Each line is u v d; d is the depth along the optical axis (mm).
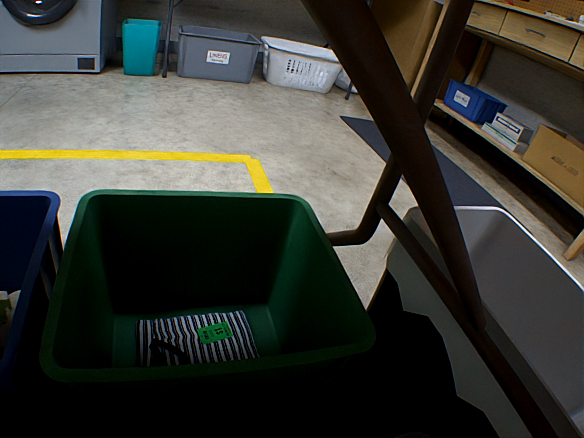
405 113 101
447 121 2576
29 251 475
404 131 107
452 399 365
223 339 605
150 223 524
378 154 1556
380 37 84
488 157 2102
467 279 195
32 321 321
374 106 101
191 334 596
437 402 390
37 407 314
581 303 398
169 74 1882
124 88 1559
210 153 1192
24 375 285
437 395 391
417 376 431
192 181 1027
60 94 1362
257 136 1403
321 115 1832
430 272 346
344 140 1602
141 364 523
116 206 487
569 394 390
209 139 1283
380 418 516
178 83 1771
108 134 1149
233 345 599
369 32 81
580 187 1253
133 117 1305
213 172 1096
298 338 559
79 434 411
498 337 304
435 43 320
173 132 1268
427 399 409
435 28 1907
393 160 400
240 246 608
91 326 422
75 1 1381
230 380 344
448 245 163
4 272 479
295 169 1242
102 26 1553
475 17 1604
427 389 410
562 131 1667
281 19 2405
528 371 267
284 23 2432
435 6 1896
